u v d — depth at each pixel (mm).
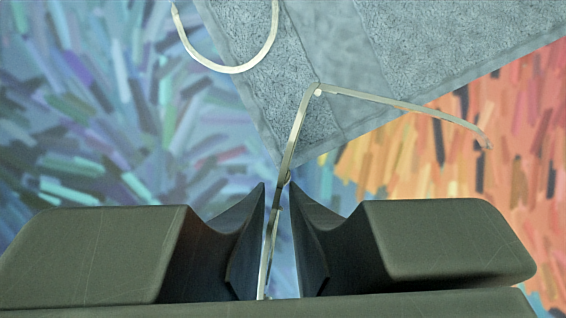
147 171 165
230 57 156
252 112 161
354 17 158
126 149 162
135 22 154
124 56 156
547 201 183
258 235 110
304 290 93
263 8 154
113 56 156
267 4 154
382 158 173
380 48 161
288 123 163
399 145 172
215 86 161
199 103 162
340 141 166
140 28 155
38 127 158
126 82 158
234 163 167
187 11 155
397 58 162
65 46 154
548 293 192
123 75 157
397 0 158
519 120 175
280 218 173
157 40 156
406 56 162
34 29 152
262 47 157
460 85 166
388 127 170
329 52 159
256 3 153
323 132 165
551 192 183
